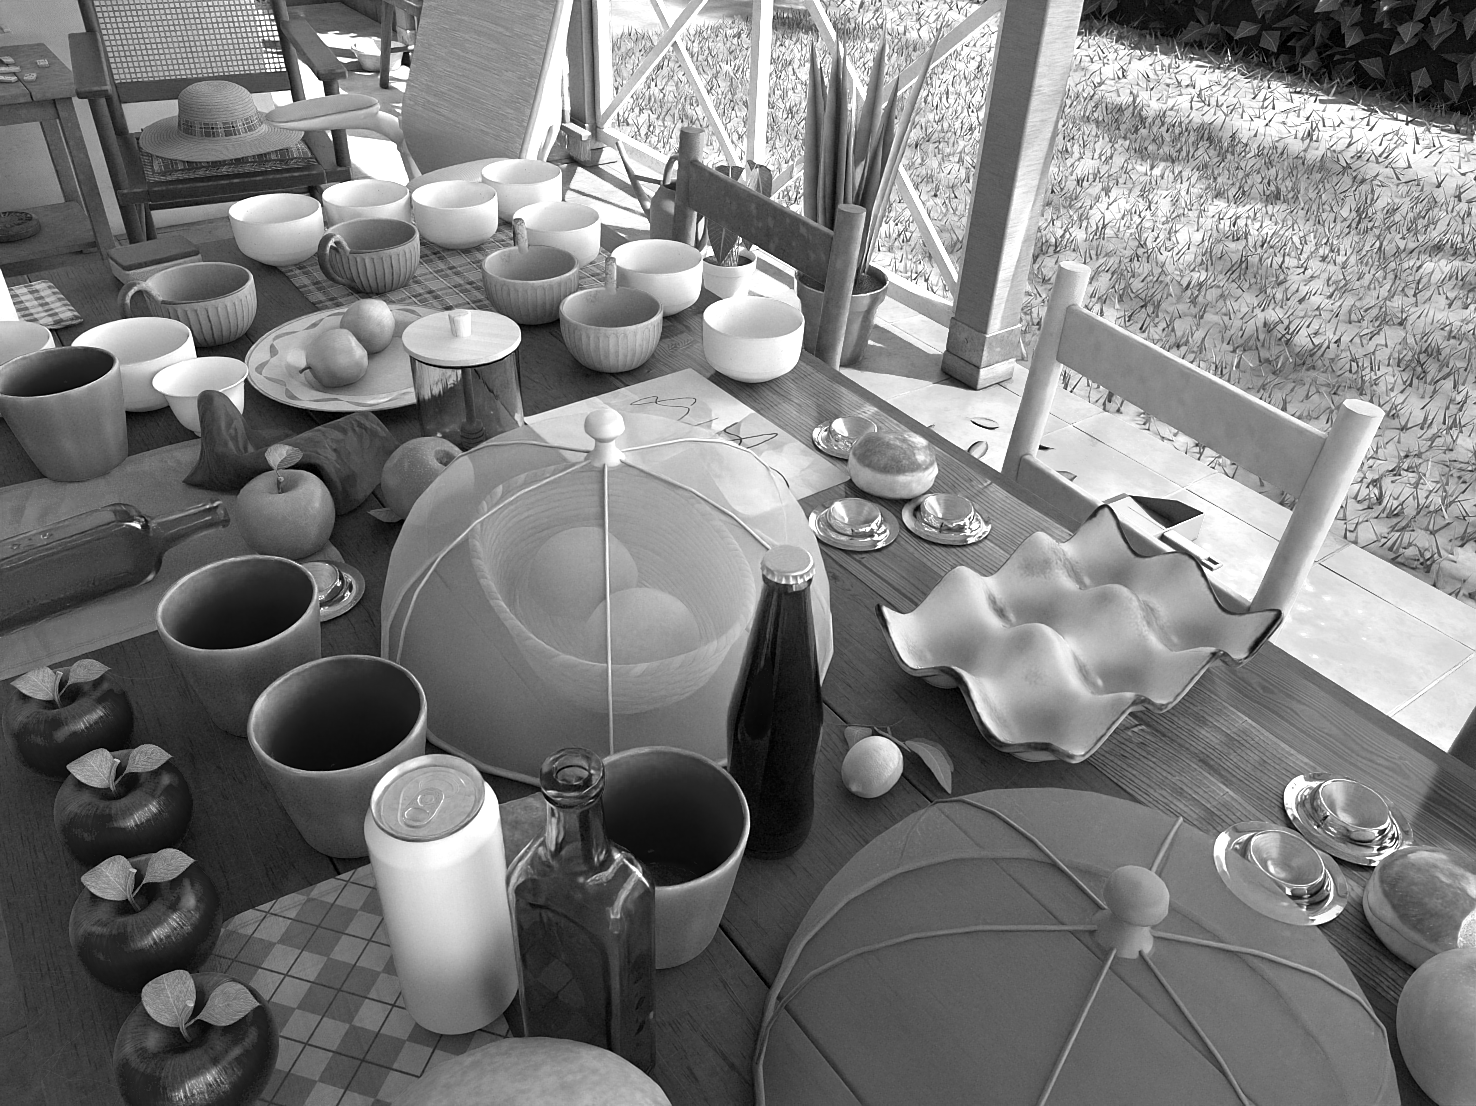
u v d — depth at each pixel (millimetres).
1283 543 1042
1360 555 2362
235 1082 560
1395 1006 677
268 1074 582
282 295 1412
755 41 3211
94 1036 630
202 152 2680
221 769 789
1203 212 4047
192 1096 548
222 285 1337
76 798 680
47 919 689
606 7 3843
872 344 3068
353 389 1215
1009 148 2550
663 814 713
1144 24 6661
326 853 730
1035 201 2644
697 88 3546
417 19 4435
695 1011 657
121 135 2919
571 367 1288
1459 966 616
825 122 2621
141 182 2651
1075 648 887
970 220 2725
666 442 863
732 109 4893
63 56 3166
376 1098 606
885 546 1032
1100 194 4123
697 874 724
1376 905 704
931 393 2857
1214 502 2503
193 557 979
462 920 574
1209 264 3643
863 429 1183
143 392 1135
